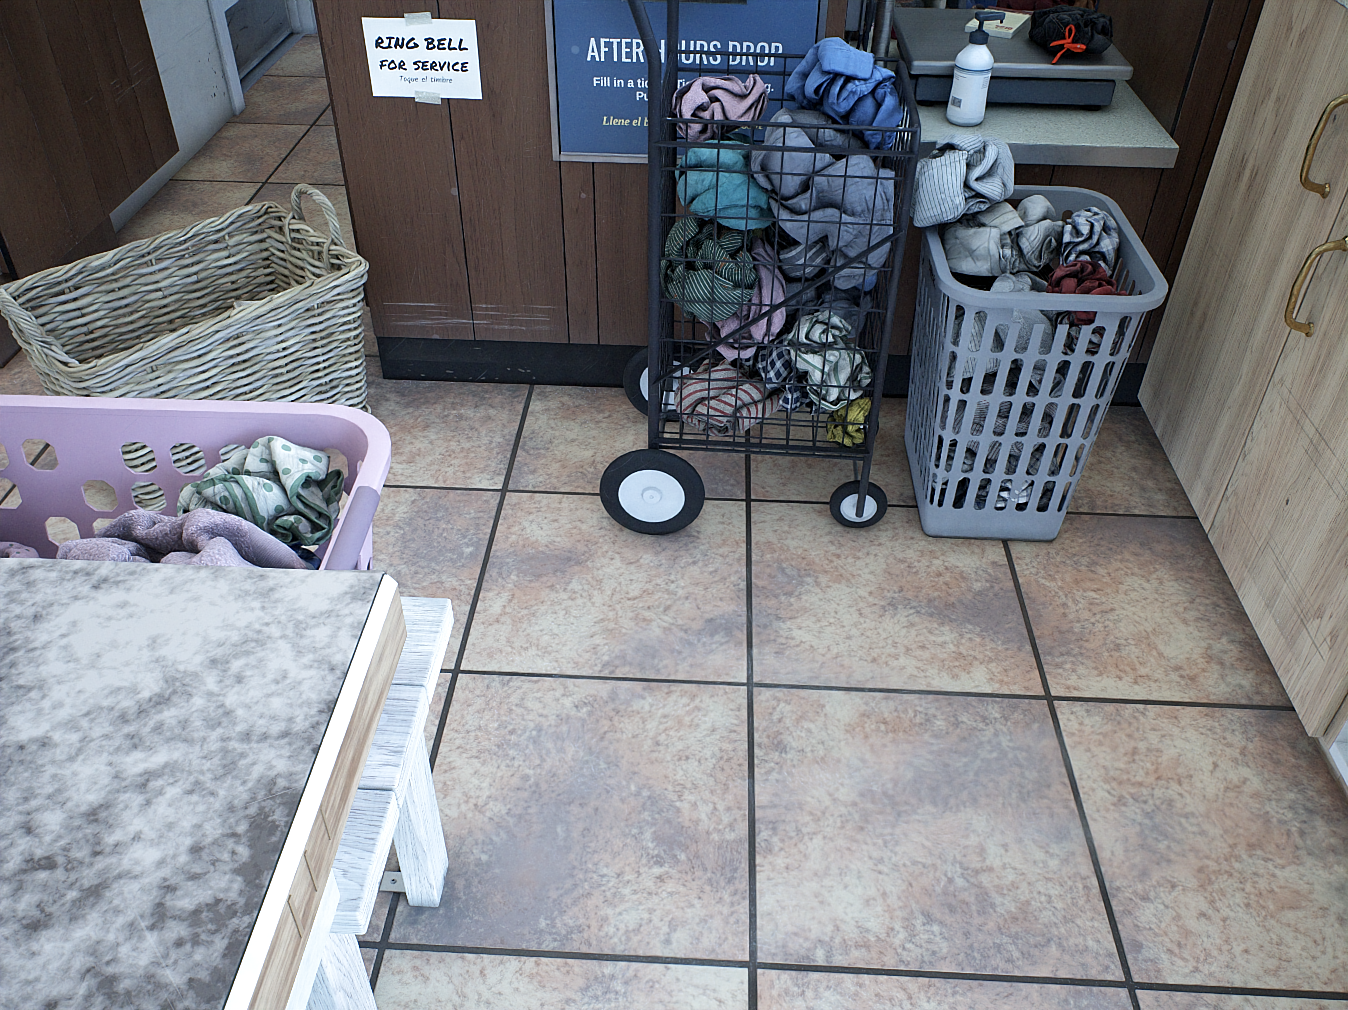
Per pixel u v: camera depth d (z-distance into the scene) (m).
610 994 1.306
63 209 2.466
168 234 2.100
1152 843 1.475
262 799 0.438
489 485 2.059
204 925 0.396
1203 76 1.867
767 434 2.196
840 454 1.847
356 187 2.062
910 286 2.131
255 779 0.445
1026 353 1.683
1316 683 1.487
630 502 1.912
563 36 1.875
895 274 1.634
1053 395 1.770
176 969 0.383
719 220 1.693
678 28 1.738
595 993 1.307
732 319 1.783
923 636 1.768
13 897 0.404
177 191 3.069
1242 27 1.817
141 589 0.530
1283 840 1.481
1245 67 1.758
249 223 2.198
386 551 1.913
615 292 2.170
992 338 1.669
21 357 2.388
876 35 1.979
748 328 1.799
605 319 2.208
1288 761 1.584
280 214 2.173
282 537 0.944
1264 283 1.670
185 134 3.216
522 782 1.540
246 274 2.231
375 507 0.910
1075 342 1.696
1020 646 1.754
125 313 2.098
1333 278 1.485
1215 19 1.811
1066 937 1.369
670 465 1.848
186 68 3.206
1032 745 1.601
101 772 0.447
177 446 1.939
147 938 0.392
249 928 0.395
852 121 1.625
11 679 0.485
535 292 2.179
